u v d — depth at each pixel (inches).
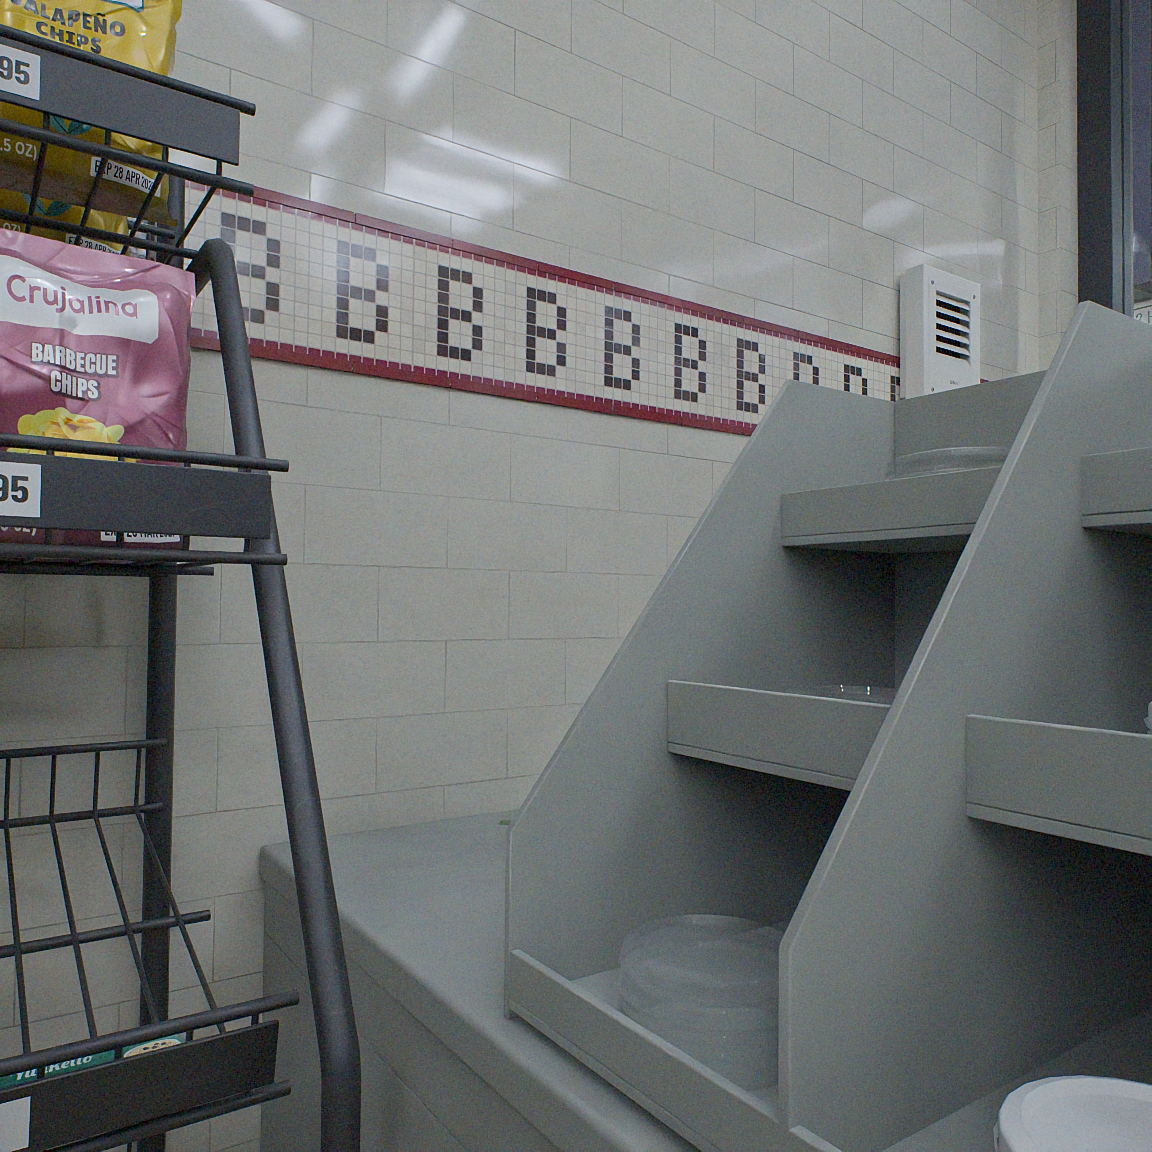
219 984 31.85
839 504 22.31
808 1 50.59
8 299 18.32
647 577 43.26
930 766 14.57
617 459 42.35
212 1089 16.65
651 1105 15.03
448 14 37.66
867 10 53.59
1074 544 17.32
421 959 22.09
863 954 13.54
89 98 19.44
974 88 59.93
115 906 30.02
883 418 26.45
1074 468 17.36
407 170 36.48
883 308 53.99
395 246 35.98
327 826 34.16
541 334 39.87
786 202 49.29
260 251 32.95
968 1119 14.58
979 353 56.04
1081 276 63.97
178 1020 16.29
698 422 45.08
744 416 46.98
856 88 52.89
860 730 16.92
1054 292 63.18
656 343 43.65
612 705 20.61
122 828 30.17
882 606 26.28
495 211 38.80
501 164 39.01
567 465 40.72
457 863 30.26
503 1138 18.22
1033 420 16.59
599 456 41.75
